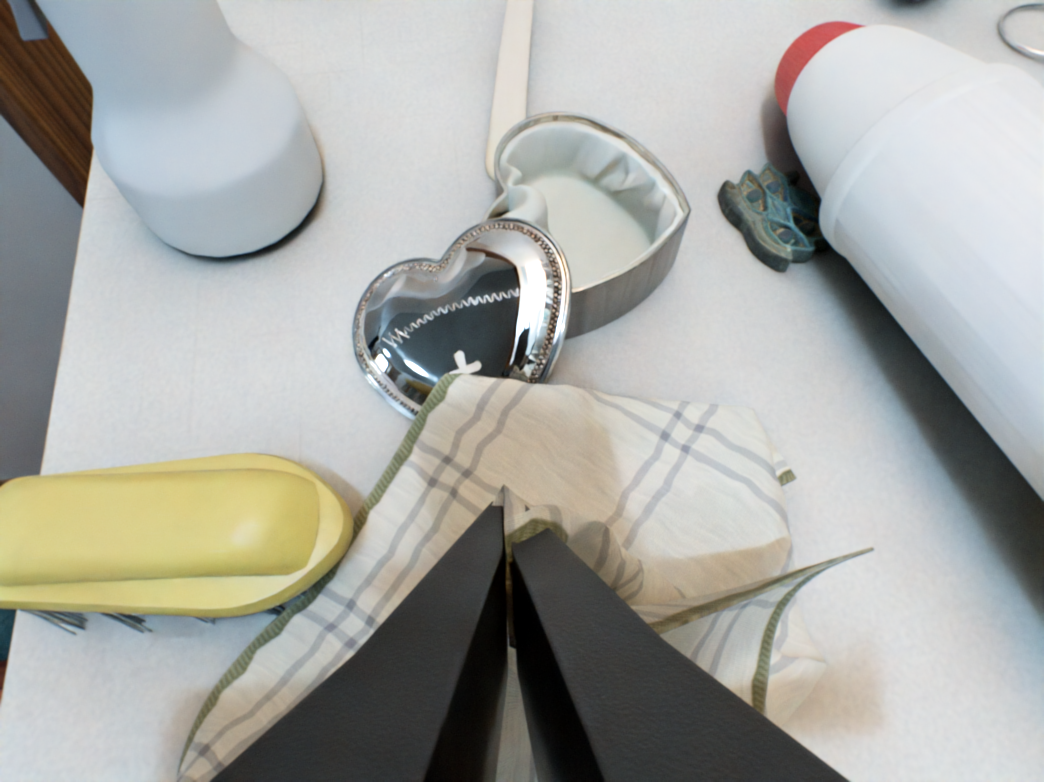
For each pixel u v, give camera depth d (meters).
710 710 0.052
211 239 0.242
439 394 0.207
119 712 0.194
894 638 0.200
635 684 0.055
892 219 0.203
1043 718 0.191
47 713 0.194
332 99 0.294
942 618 0.202
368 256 0.259
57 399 0.236
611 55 0.304
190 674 0.198
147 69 0.195
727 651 0.170
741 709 0.052
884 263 0.209
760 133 0.283
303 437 0.229
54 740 0.191
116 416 0.233
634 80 0.297
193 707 0.194
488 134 0.278
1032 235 0.174
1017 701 0.193
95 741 0.191
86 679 0.198
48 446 0.228
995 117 0.191
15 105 0.411
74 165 0.449
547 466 0.208
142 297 0.253
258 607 0.174
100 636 0.203
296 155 0.239
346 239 0.263
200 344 0.244
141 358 0.242
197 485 0.172
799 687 0.179
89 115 0.418
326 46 0.308
